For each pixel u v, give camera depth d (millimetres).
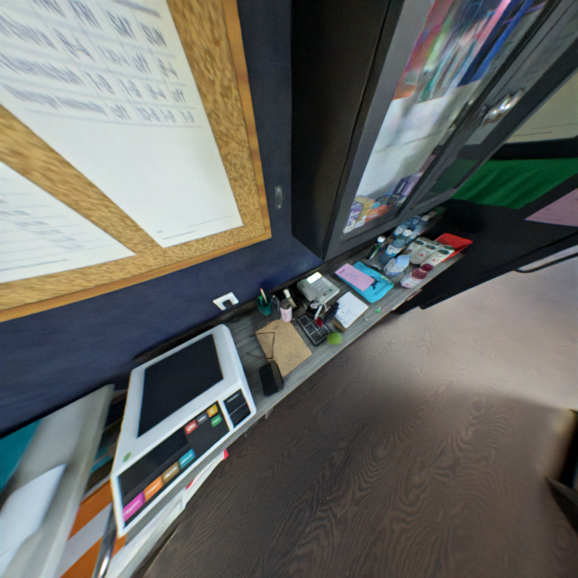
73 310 340
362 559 822
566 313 1645
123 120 206
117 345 467
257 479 950
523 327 1550
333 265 918
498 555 857
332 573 804
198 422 410
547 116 699
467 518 898
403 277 848
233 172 298
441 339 1470
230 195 321
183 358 499
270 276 647
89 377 504
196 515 897
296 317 696
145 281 368
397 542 847
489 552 857
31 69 175
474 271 1013
